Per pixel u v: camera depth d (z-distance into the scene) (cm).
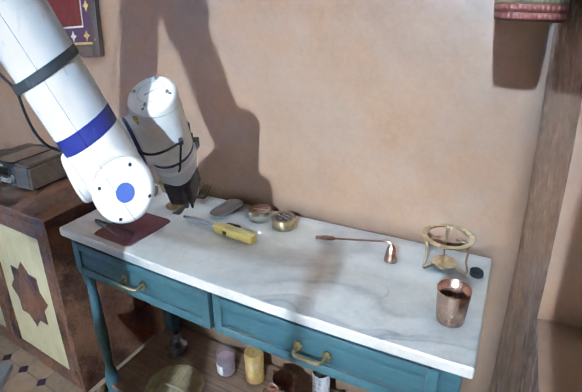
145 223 127.4
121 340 171.1
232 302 97.9
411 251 110.0
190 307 106.8
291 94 121.5
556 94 67.4
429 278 98.5
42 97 56.5
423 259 106.2
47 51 54.8
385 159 113.5
